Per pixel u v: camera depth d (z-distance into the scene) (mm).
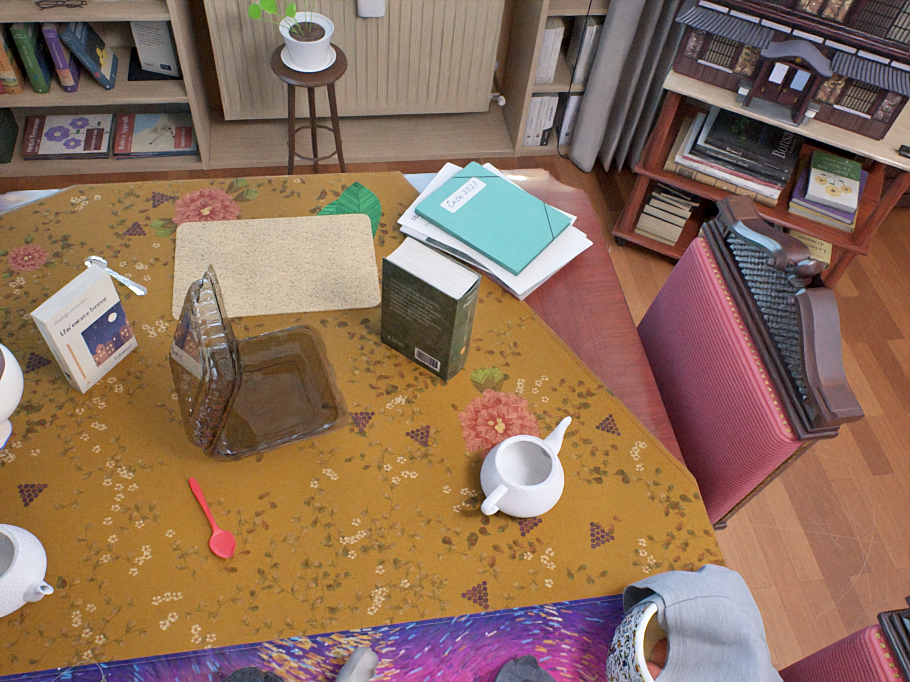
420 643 1117
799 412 1211
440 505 1244
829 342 1197
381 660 1100
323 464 1268
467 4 2471
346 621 1128
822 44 1929
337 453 1282
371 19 2461
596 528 1243
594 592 1183
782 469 1310
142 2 2297
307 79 2215
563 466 1303
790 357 1252
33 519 1176
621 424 1360
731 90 2113
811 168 2358
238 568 1159
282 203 1599
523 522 1239
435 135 2908
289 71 2229
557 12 2466
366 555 1187
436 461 1288
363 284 1490
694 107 2579
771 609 1996
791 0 1887
